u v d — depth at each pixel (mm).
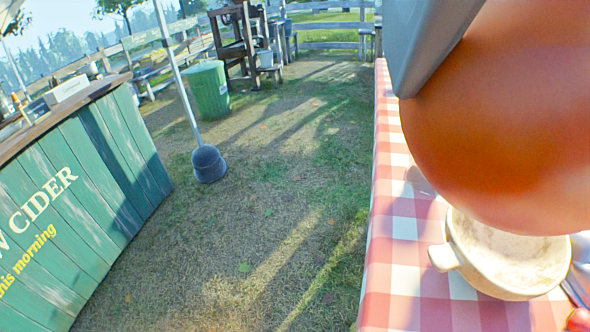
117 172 1205
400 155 332
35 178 735
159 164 1537
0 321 502
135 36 3290
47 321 730
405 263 206
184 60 4114
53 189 827
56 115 777
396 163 319
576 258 145
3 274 562
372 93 2783
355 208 1420
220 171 1734
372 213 268
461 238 198
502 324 144
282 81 3354
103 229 1122
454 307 166
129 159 1283
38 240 746
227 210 1516
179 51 3941
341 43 4658
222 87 2476
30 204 714
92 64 2433
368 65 3810
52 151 810
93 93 948
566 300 139
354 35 5742
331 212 1430
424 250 213
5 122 1420
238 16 3011
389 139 366
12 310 570
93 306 984
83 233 995
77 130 929
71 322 862
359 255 1178
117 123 1166
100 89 983
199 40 4408
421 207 255
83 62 3096
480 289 145
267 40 3259
